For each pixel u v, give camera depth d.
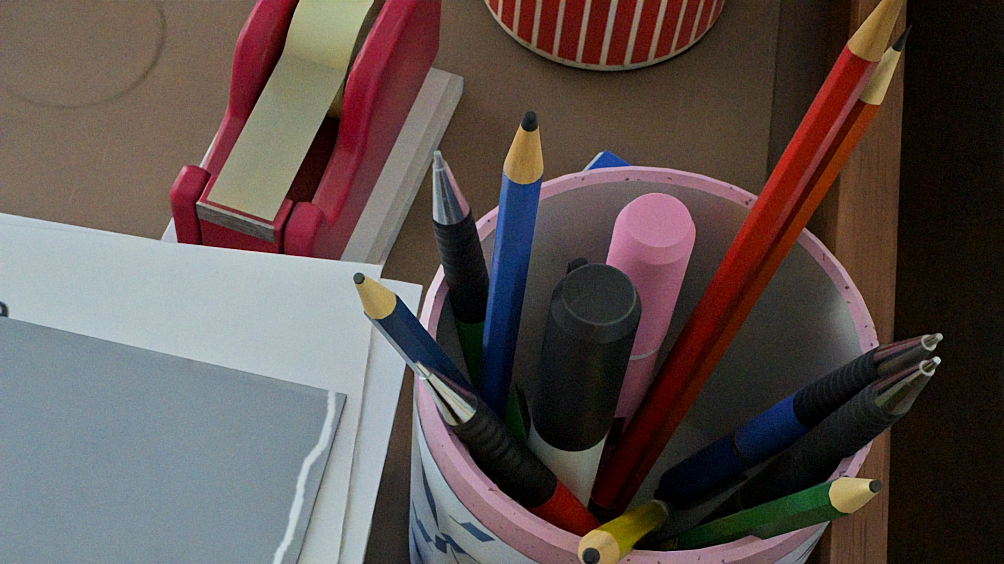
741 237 0.384
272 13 0.477
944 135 0.790
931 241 0.784
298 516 0.377
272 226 0.453
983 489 0.644
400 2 0.480
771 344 0.421
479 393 0.399
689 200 0.399
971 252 0.712
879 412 0.342
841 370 0.362
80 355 0.396
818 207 0.513
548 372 0.356
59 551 0.374
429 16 0.502
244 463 0.383
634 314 0.338
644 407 0.420
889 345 0.346
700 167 0.523
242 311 0.403
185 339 0.399
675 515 0.465
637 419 0.422
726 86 0.536
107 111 0.533
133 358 0.396
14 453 0.385
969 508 0.658
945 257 0.753
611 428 0.429
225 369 0.394
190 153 0.526
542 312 0.440
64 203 0.518
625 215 0.363
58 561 0.373
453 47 0.544
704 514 0.465
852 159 0.485
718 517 0.409
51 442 0.386
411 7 0.480
